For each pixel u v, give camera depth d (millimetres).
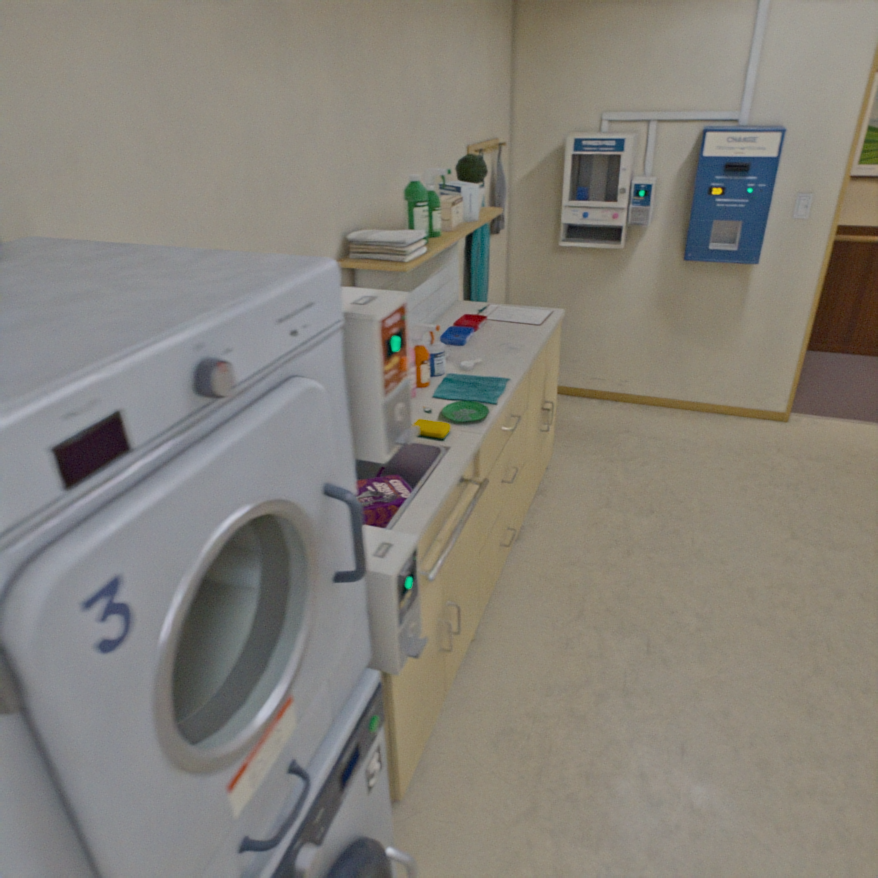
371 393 924
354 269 2195
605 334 4039
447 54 2698
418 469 1996
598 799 1873
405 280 2603
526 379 2537
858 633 2417
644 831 1792
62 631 475
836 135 3229
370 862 1096
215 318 628
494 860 1732
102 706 522
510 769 1959
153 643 567
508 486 2505
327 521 840
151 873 610
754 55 3183
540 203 3827
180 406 595
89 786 525
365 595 1078
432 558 1729
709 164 3242
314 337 797
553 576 2720
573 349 4150
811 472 3406
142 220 1330
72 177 1170
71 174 1167
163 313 631
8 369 509
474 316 2947
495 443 2209
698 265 3692
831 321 4791
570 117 3579
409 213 2213
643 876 1692
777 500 3185
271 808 871
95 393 506
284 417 710
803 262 3515
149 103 1306
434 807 1860
